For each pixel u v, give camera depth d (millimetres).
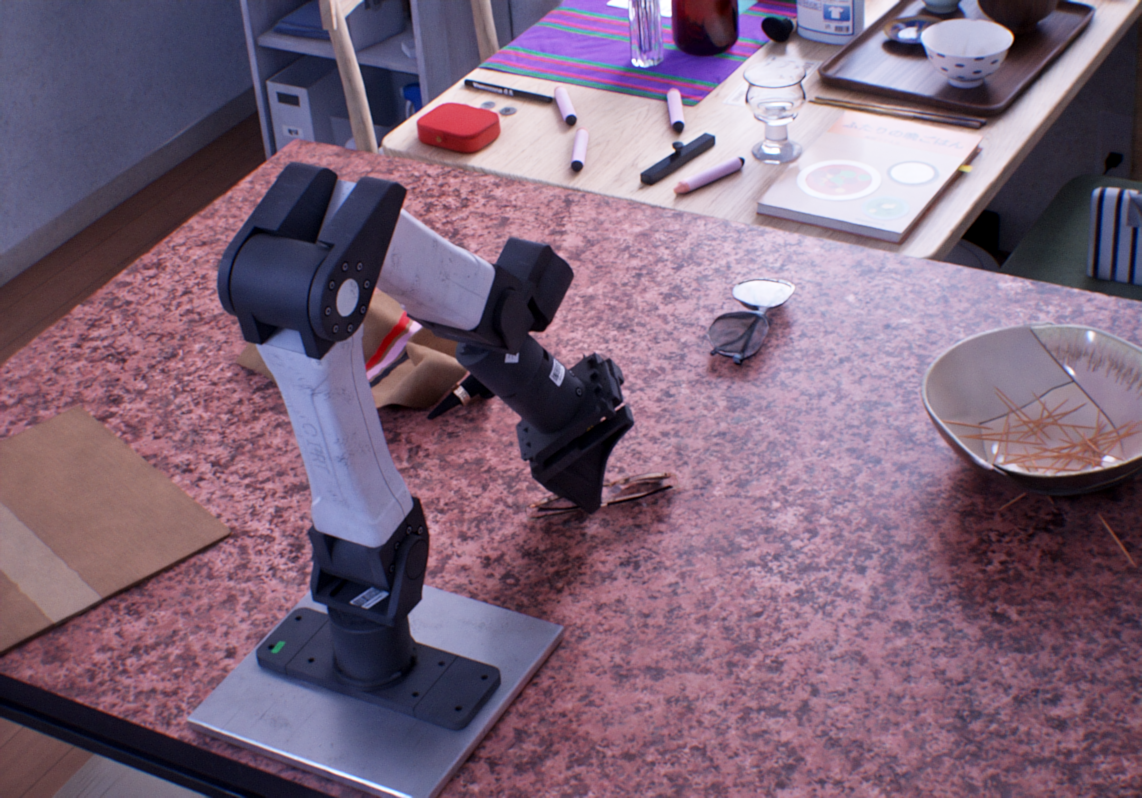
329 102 4008
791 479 1863
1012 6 2702
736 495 1850
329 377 1463
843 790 1533
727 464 1890
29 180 3839
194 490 1920
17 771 2722
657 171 2477
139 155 4094
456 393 1985
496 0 3895
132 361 2120
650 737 1598
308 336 1426
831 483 1853
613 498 1860
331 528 1579
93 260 3882
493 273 1628
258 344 1462
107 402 2058
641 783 1557
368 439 1535
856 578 1739
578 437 1771
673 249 2225
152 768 1699
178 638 1742
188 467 1952
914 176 2412
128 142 4056
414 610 1730
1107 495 1806
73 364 2124
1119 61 3347
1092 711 1581
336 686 1647
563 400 1742
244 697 1654
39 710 1741
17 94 3758
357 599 1623
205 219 2366
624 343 2075
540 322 1746
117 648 1736
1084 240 2791
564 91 2677
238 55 4290
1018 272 2739
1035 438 1878
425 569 1617
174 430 2007
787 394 1977
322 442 1508
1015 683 1615
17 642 1745
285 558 1823
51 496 1921
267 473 1934
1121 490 1810
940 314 2075
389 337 2083
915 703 1605
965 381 1905
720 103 2648
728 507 1836
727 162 2477
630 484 1876
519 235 2276
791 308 2106
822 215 2351
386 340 2082
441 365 1978
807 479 1861
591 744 1597
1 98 3725
